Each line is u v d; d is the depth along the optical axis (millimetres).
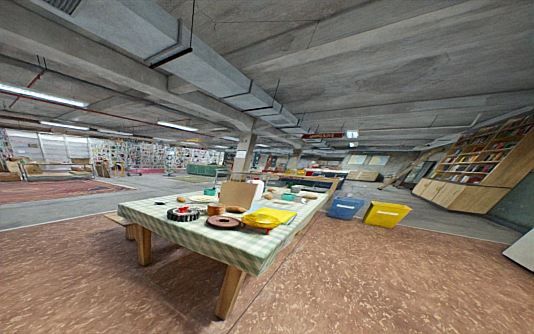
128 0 1101
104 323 749
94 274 1052
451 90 2817
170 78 2771
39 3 1110
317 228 1997
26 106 5107
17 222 1763
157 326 747
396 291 1031
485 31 1613
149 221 808
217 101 3803
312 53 1745
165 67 1820
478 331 796
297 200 1265
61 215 2020
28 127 6726
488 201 2818
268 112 3264
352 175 9015
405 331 779
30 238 1450
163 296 910
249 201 925
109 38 1410
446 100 3111
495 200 2776
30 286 934
